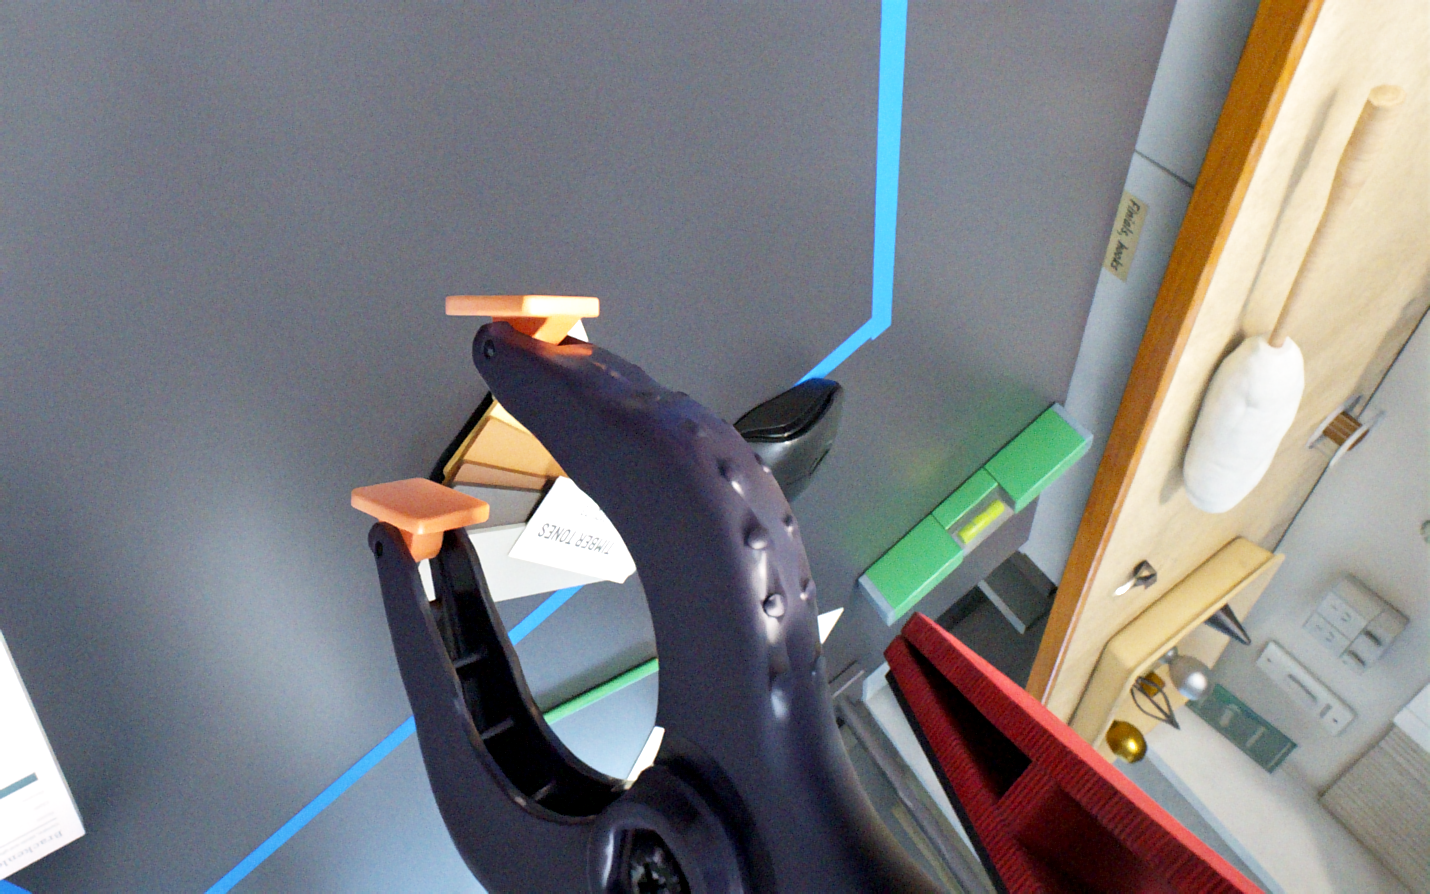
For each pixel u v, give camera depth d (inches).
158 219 13.97
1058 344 31.60
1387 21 25.71
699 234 19.91
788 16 17.78
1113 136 25.91
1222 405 34.42
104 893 22.47
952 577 39.09
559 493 20.76
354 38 13.91
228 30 12.97
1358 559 52.55
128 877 22.58
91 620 17.59
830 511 30.17
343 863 27.30
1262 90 25.38
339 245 15.74
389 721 24.36
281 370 16.56
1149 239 31.85
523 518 20.95
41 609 16.88
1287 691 61.43
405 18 14.12
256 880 25.49
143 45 12.54
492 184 16.58
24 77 12.06
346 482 18.84
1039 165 24.92
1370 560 51.93
